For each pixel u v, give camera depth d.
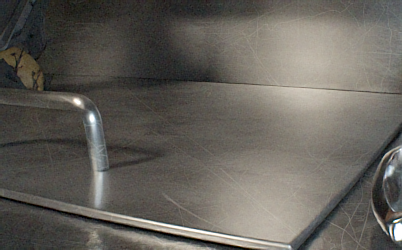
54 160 0.343
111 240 0.241
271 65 0.680
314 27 0.648
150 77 0.760
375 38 0.617
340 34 0.635
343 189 0.284
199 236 0.236
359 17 0.621
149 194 0.281
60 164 0.335
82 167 0.328
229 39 0.699
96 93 0.601
